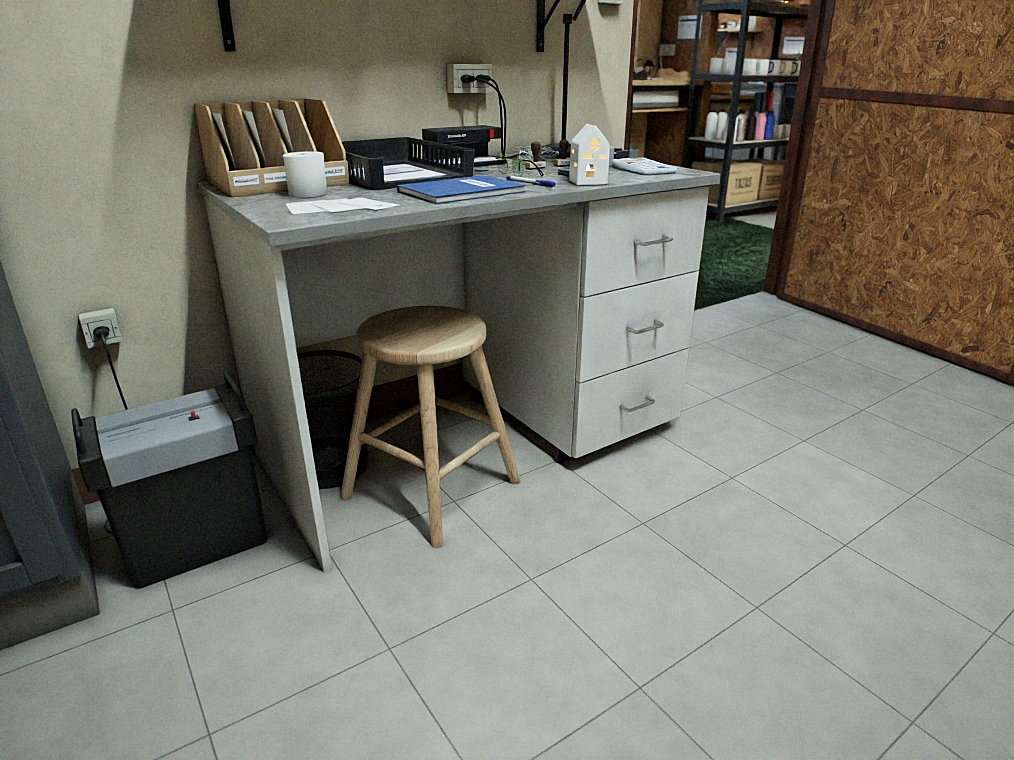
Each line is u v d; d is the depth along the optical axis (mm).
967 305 2282
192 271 1534
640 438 1892
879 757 1004
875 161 2457
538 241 1592
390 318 1517
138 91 1334
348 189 1358
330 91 1561
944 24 2124
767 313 2836
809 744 1029
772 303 2955
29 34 1192
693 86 4328
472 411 1646
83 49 1251
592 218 1427
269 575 1378
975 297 2252
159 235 1463
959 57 2110
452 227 1862
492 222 1742
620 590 1347
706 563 1420
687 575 1386
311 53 1503
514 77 1829
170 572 1358
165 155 1410
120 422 1280
